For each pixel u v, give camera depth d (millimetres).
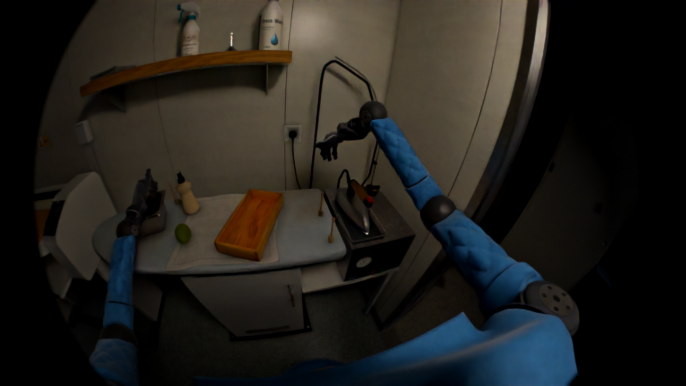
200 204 705
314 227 698
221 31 530
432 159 671
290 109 815
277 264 549
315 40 674
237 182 919
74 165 448
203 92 639
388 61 812
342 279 771
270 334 981
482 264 241
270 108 783
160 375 513
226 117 735
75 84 289
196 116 680
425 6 523
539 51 241
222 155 818
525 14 218
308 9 587
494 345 81
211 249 535
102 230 431
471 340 133
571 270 630
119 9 253
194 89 617
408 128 782
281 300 745
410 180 437
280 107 795
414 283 791
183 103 627
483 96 428
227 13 496
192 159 770
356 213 720
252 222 657
